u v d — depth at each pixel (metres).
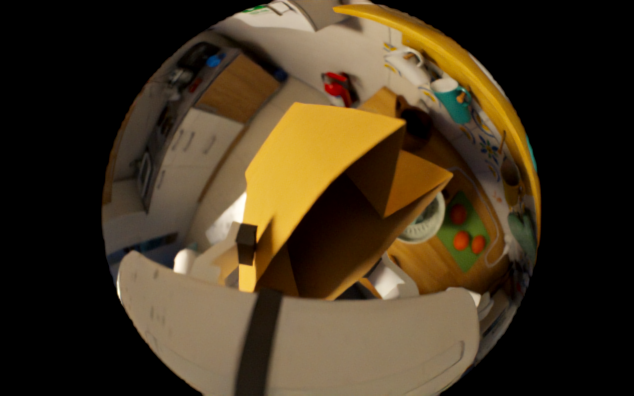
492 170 0.377
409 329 0.061
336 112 0.123
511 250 0.421
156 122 0.947
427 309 0.070
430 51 0.186
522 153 0.070
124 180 0.893
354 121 0.092
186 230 2.015
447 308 0.071
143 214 1.083
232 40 0.843
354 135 0.081
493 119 0.198
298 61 0.931
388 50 0.320
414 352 0.051
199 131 1.129
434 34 0.061
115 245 0.655
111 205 0.573
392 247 0.652
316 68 0.897
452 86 0.242
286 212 0.090
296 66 1.076
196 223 1.968
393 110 0.585
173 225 1.678
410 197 0.090
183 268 0.441
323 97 1.446
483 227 0.538
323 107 0.159
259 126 1.616
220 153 1.569
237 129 1.500
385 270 0.102
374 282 0.110
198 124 1.062
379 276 0.106
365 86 0.731
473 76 0.071
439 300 0.075
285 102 1.529
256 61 1.402
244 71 0.963
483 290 0.555
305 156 0.107
